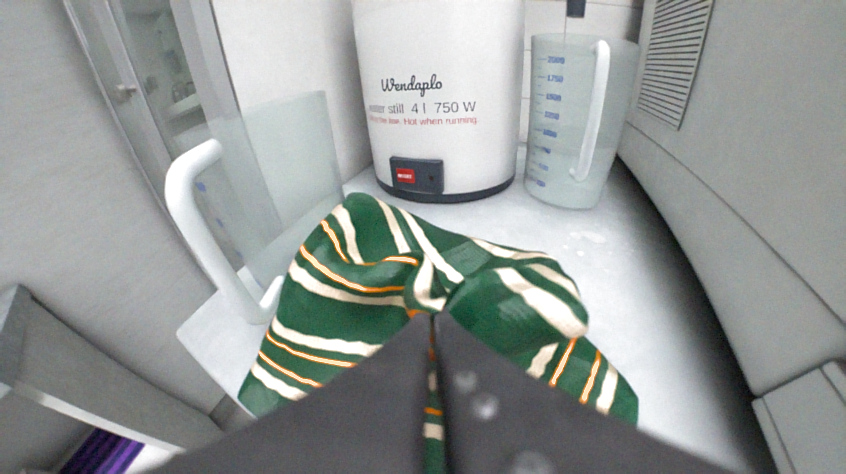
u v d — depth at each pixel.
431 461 0.110
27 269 0.261
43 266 0.290
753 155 0.107
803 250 0.069
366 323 0.153
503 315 0.082
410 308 0.094
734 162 0.127
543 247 0.247
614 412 0.096
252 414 0.133
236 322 0.194
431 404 0.136
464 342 0.056
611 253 0.229
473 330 0.089
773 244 0.089
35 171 0.259
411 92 0.250
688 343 0.136
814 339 0.056
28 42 0.191
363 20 0.227
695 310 0.156
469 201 0.330
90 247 0.386
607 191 0.334
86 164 0.353
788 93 0.076
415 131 0.277
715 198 0.150
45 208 0.286
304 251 0.143
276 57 0.235
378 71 0.254
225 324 0.192
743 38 0.102
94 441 0.318
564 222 0.279
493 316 0.084
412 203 0.336
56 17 0.216
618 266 0.213
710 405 0.098
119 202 0.444
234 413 0.821
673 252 0.217
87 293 0.382
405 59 0.229
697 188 0.175
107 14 0.178
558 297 0.075
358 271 0.138
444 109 0.255
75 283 0.356
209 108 0.204
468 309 0.093
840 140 0.051
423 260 0.126
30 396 0.148
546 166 0.287
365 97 0.304
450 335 0.062
